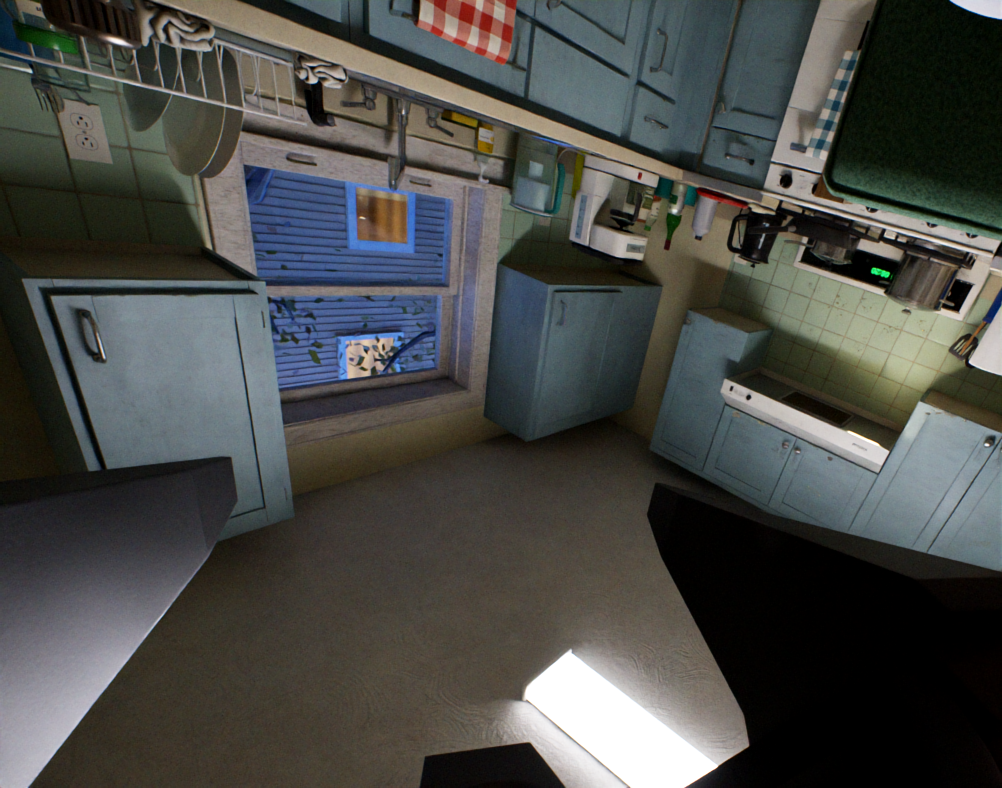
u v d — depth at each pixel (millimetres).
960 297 2005
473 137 1821
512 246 2200
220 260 1325
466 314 2225
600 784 1298
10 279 995
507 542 1996
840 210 1630
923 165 482
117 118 1149
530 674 1519
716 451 2542
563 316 2208
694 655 1746
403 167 1583
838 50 1496
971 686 59
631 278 2841
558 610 1763
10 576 56
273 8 864
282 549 1683
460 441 2486
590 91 1445
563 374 2395
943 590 66
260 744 1180
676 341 2833
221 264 1329
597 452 2824
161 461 1253
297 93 1371
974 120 446
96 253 1200
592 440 2934
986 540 2025
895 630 69
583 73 1398
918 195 495
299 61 947
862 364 2359
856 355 2361
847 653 76
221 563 1576
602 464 2723
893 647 69
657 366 2947
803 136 1610
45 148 1087
